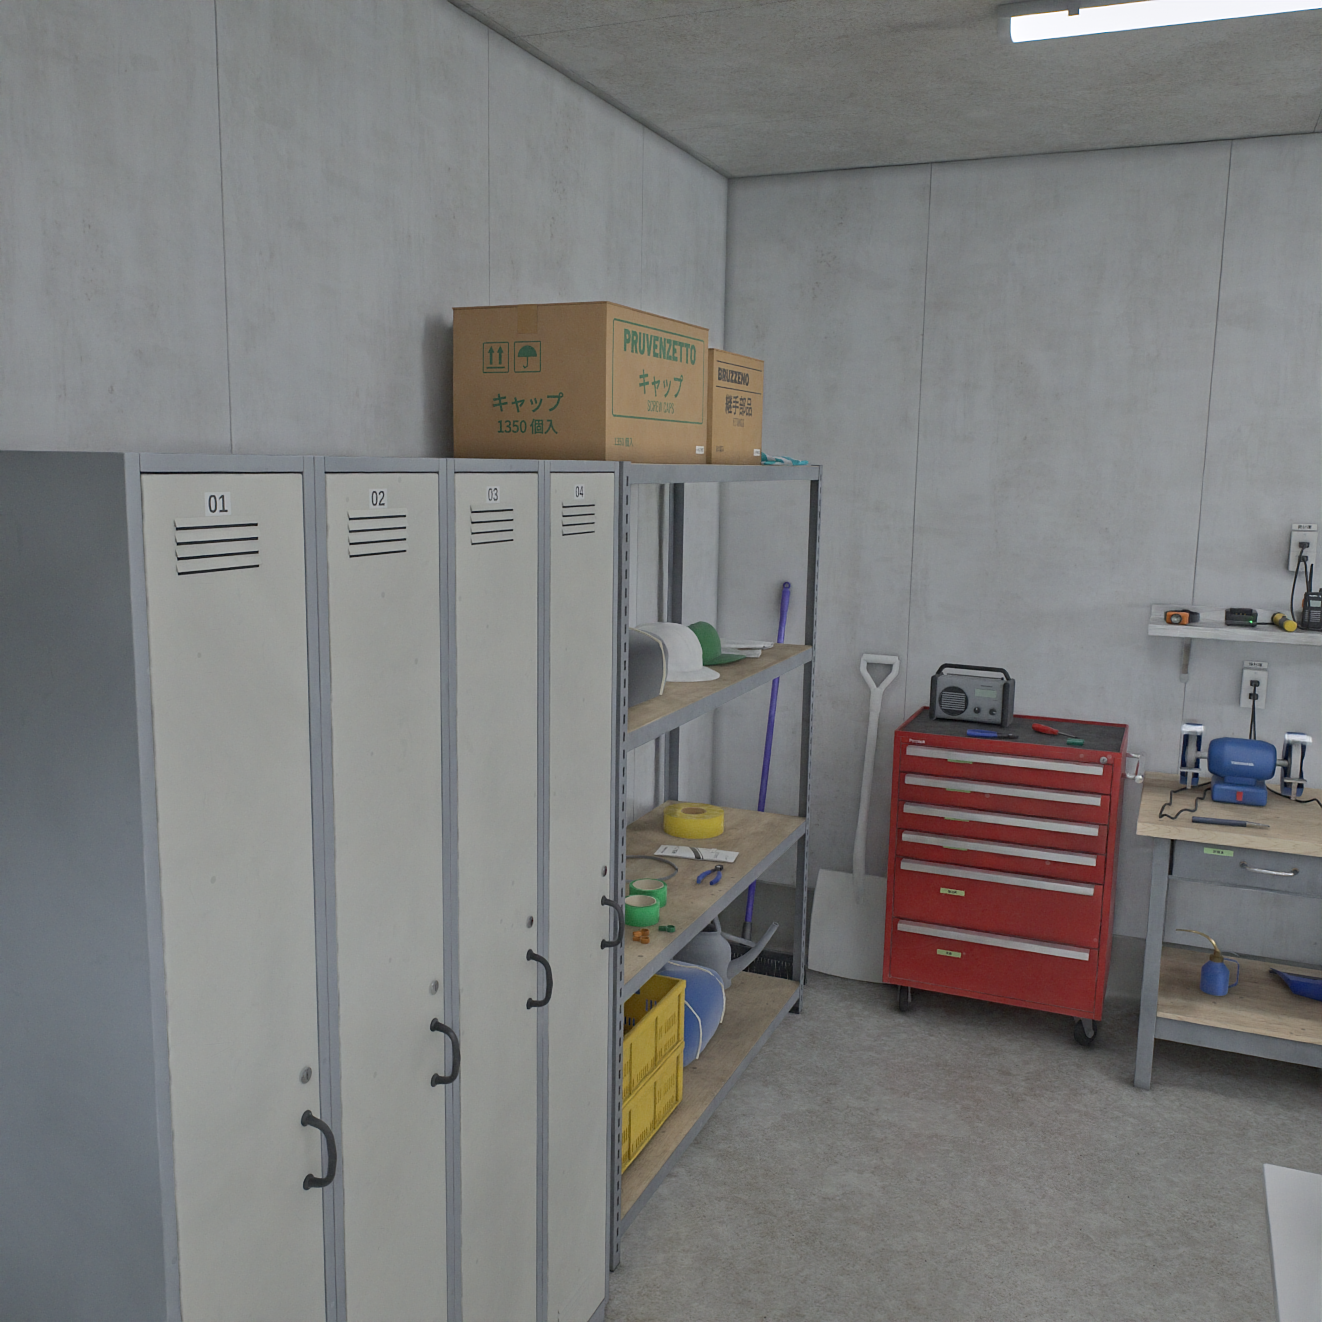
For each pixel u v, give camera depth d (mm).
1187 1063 3930
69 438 1967
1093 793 3843
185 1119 1450
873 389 4441
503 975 2138
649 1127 3233
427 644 1841
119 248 2029
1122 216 4047
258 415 2361
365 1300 1825
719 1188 3211
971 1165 3335
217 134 2208
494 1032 2125
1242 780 3819
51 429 1935
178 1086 1435
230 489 1437
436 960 1933
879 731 4608
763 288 4547
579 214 3497
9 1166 1522
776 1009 4033
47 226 1900
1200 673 4146
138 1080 1412
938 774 4023
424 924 1893
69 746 1381
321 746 1631
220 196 2227
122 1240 1460
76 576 1341
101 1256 1479
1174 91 3415
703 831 3901
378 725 1743
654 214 3968
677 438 3026
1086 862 3843
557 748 2261
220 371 2260
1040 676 4352
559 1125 2394
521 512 2071
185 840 1415
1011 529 4321
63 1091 1465
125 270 2044
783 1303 2774
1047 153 4109
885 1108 3624
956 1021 4201
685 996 3699
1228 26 2910
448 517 1867
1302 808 3776
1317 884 3491
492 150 3051
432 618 1848
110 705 1348
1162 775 4157
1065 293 4147
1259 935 4188
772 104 3601
